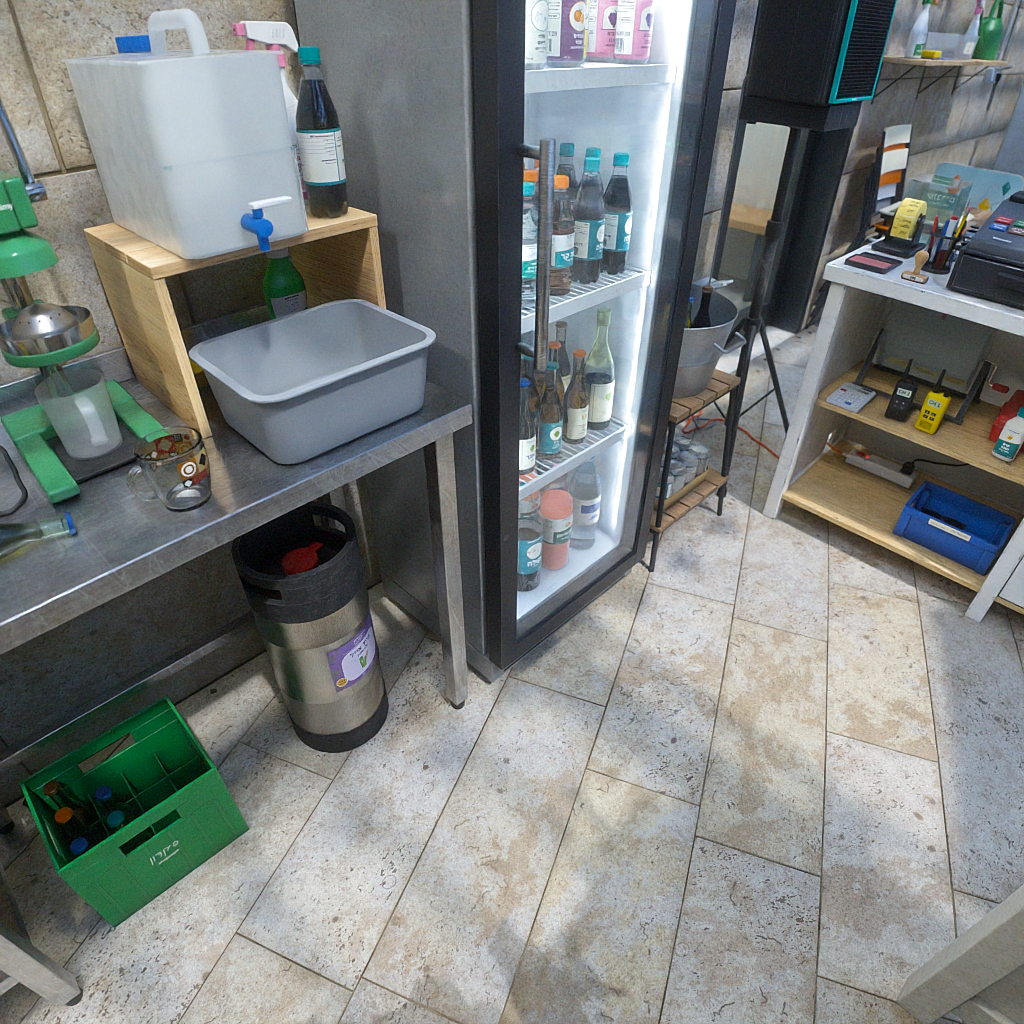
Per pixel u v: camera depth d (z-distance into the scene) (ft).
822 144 9.743
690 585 6.475
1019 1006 3.075
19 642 2.396
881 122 10.124
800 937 3.977
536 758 4.984
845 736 5.137
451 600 4.501
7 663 4.136
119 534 2.723
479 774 4.876
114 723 4.956
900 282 5.286
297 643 4.186
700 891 4.211
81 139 3.198
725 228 8.100
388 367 3.205
